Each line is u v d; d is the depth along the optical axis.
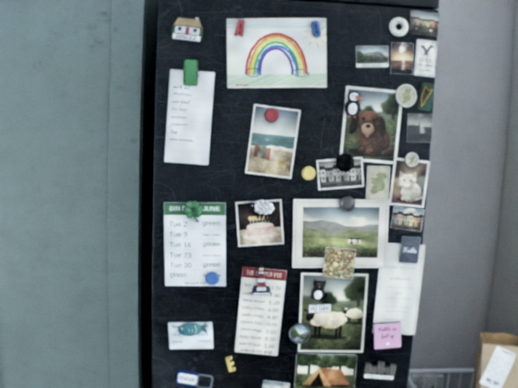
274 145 1.544
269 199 1.565
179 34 1.496
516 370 1.775
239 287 1.599
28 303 1.736
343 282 1.598
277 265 1.591
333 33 1.505
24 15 1.615
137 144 1.661
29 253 1.714
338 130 1.540
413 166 1.546
